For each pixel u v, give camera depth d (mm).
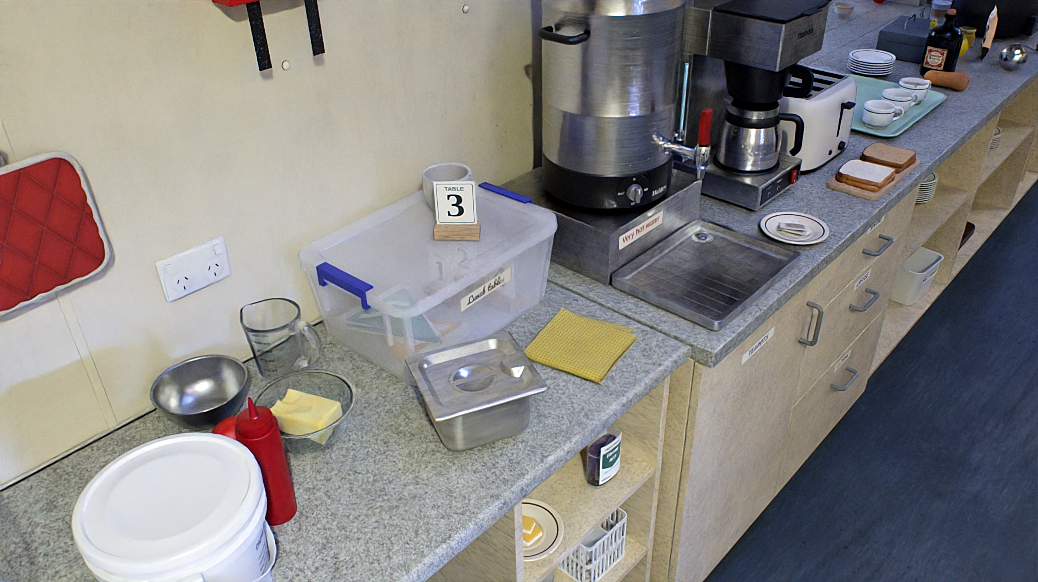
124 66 1112
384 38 1423
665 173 1635
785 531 2227
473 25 1570
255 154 1314
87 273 1143
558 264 1696
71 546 1097
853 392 2439
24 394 1170
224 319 1383
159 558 844
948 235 2961
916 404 2655
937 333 2981
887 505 2297
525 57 1714
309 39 1313
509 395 1191
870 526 2236
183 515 898
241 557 923
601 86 1484
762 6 1715
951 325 3022
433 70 1535
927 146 2182
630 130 1530
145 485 937
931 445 2495
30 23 1008
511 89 1717
